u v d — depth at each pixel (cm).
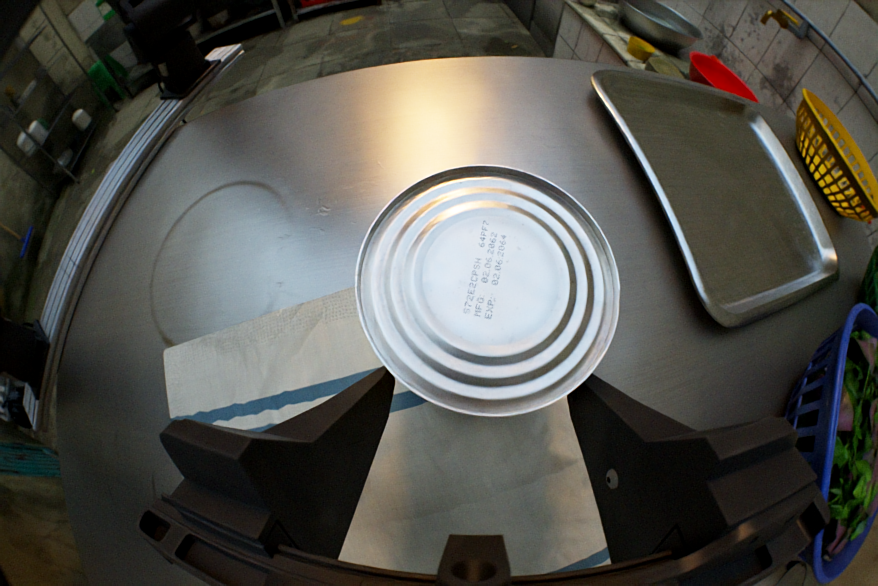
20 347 12.5
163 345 18.6
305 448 6.7
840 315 17.2
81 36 104.9
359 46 152.5
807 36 33.3
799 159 25.4
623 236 20.7
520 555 13.9
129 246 21.9
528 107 25.2
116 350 18.4
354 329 18.7
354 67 143.9
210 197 23.0
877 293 12.5
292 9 162.3
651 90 25.8
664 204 19.3
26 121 79.9
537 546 14.1
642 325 18.5
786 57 48.5
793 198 22.5
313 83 27.5
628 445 6.7
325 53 152.0
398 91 26.2
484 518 14.8
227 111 27.2
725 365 17.1
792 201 22.3
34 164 101.9
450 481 15.6
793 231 20.9
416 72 27.3
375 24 163.1
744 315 16.3
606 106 23.0
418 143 23.7
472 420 16.9
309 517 6.5
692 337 18.0
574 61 28.4
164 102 27.2
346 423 8.6
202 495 5.2
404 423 16.8
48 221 127.9
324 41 158.3
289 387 17.6
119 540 12.4
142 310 19.6
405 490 15.4
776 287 18.7
